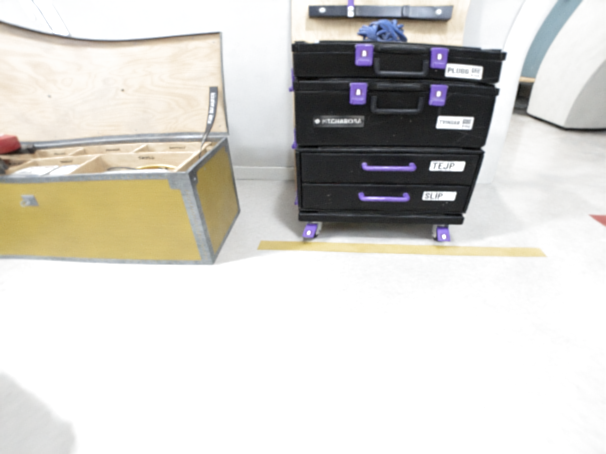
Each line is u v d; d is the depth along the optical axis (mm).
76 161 813
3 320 600
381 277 729
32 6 753
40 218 703
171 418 429
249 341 571
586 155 1659
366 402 461
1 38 790
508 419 423
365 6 844
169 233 719
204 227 715
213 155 772
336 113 662
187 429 415
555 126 2409
